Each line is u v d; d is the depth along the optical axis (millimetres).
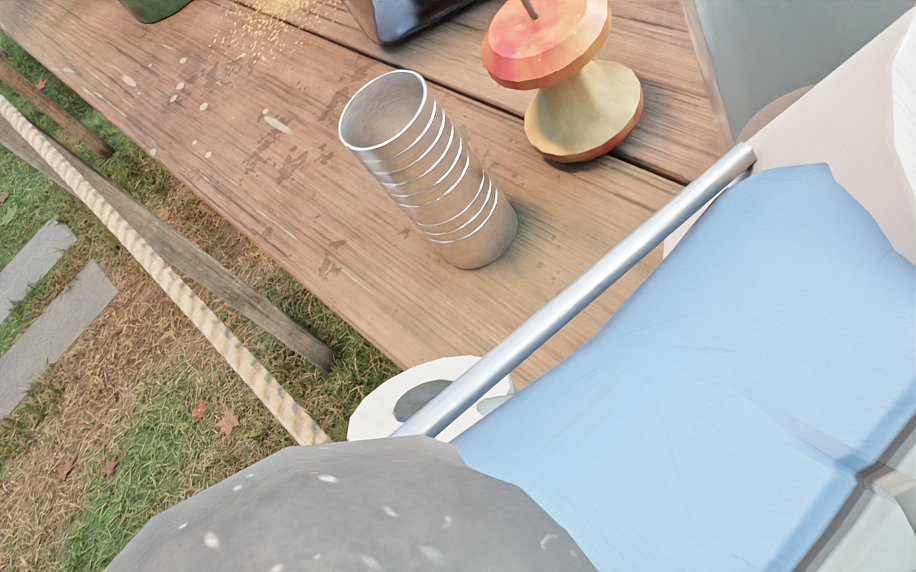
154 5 615
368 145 308
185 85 552
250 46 537
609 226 317
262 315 1358
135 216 1134
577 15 291
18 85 2166
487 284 331
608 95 324
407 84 297
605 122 323
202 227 1950
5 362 2082
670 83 341
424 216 308
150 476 1597
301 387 1536
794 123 57
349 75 461
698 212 67
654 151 326
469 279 337
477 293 331
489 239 325
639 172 324
